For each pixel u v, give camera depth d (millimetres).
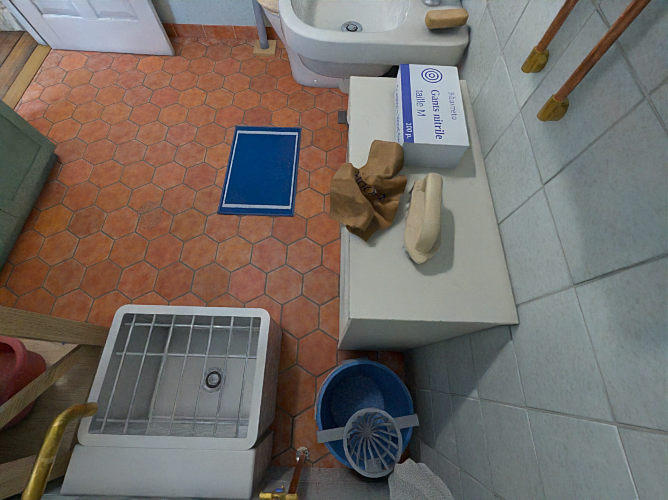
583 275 359
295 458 1059
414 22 696
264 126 1668
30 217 1428
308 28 681
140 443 803
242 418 1080
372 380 1160
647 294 286
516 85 504
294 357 1194
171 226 1422
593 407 340
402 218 543
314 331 1238
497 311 478
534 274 445
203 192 1498
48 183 1507
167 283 1308
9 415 701
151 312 942
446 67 612
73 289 1292
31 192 1383
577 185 371
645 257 289
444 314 475
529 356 450
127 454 792
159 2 1803
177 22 1905
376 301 482
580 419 358
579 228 367
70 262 1340
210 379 1128
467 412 642
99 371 872
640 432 288
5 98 1733
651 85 288
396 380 928
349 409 1119
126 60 1881
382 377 1029
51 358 943
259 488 847
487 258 514
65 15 1718
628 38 312
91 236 1392
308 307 1275
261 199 1477
